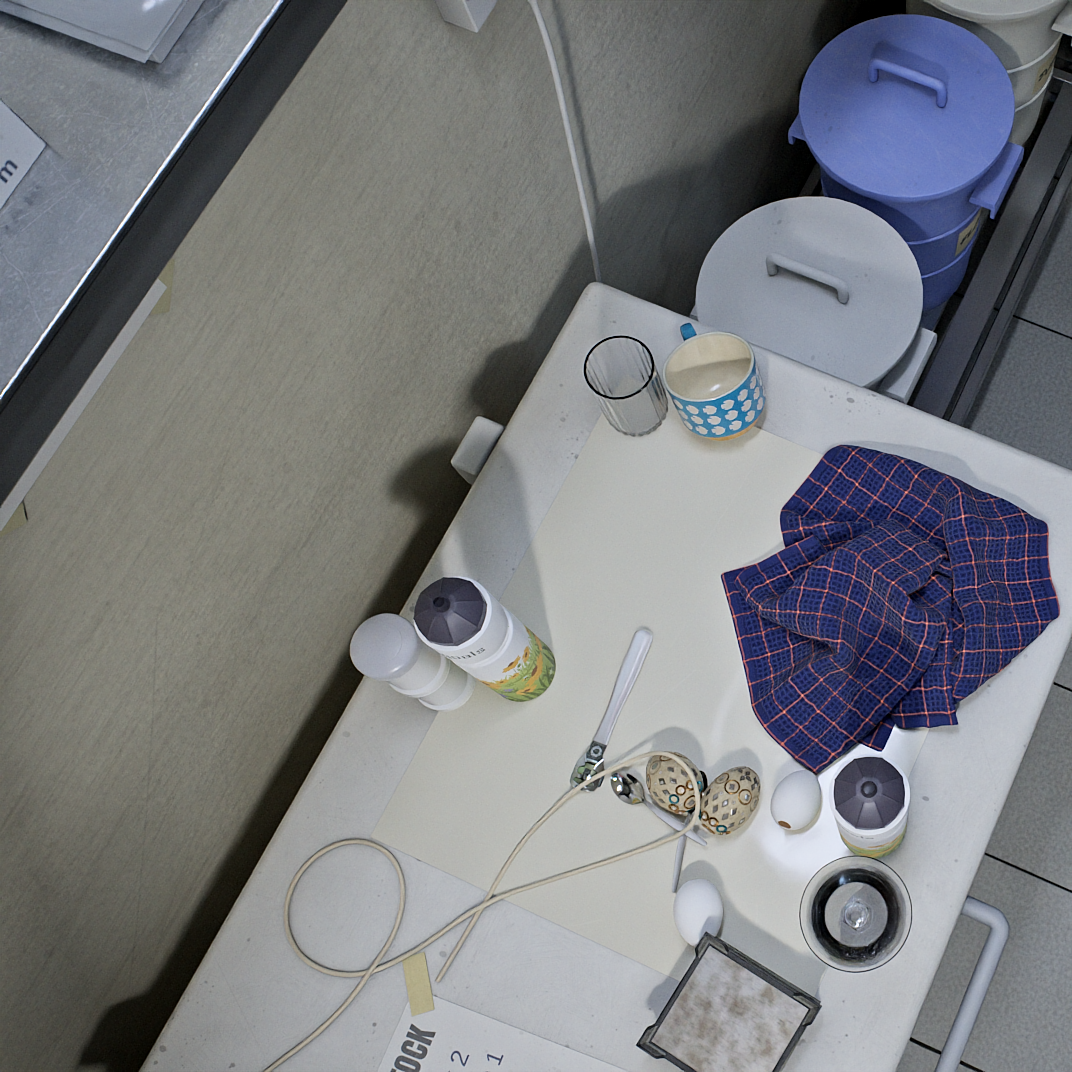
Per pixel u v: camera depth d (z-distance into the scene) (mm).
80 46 490
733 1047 1027
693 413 1173
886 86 1687
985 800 1138
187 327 969
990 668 1147
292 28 507
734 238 1646
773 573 1190
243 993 1087
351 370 1195
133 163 474
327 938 1101
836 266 1611
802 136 1788
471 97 1205
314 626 1312
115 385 923
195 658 1142
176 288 942
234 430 1069
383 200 1138
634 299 1288
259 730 1291
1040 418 2184
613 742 1152
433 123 1164
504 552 1206
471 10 1092
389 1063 1070
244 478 1107
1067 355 2220
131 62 488
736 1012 1034
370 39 1037
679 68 1614
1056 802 1989
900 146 1674
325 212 1069
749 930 1103
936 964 1102
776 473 1230
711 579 1198
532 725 1156
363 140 1079
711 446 1238
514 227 1378
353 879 1115
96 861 1122
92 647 1009
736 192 1989
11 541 888
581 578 1198
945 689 1128
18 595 914
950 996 1903
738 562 1203
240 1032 1078
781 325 1591
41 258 462
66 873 1089
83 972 1169
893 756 1149
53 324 455
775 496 1223
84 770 1058
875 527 1170
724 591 1194
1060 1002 1901
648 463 1233
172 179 479
